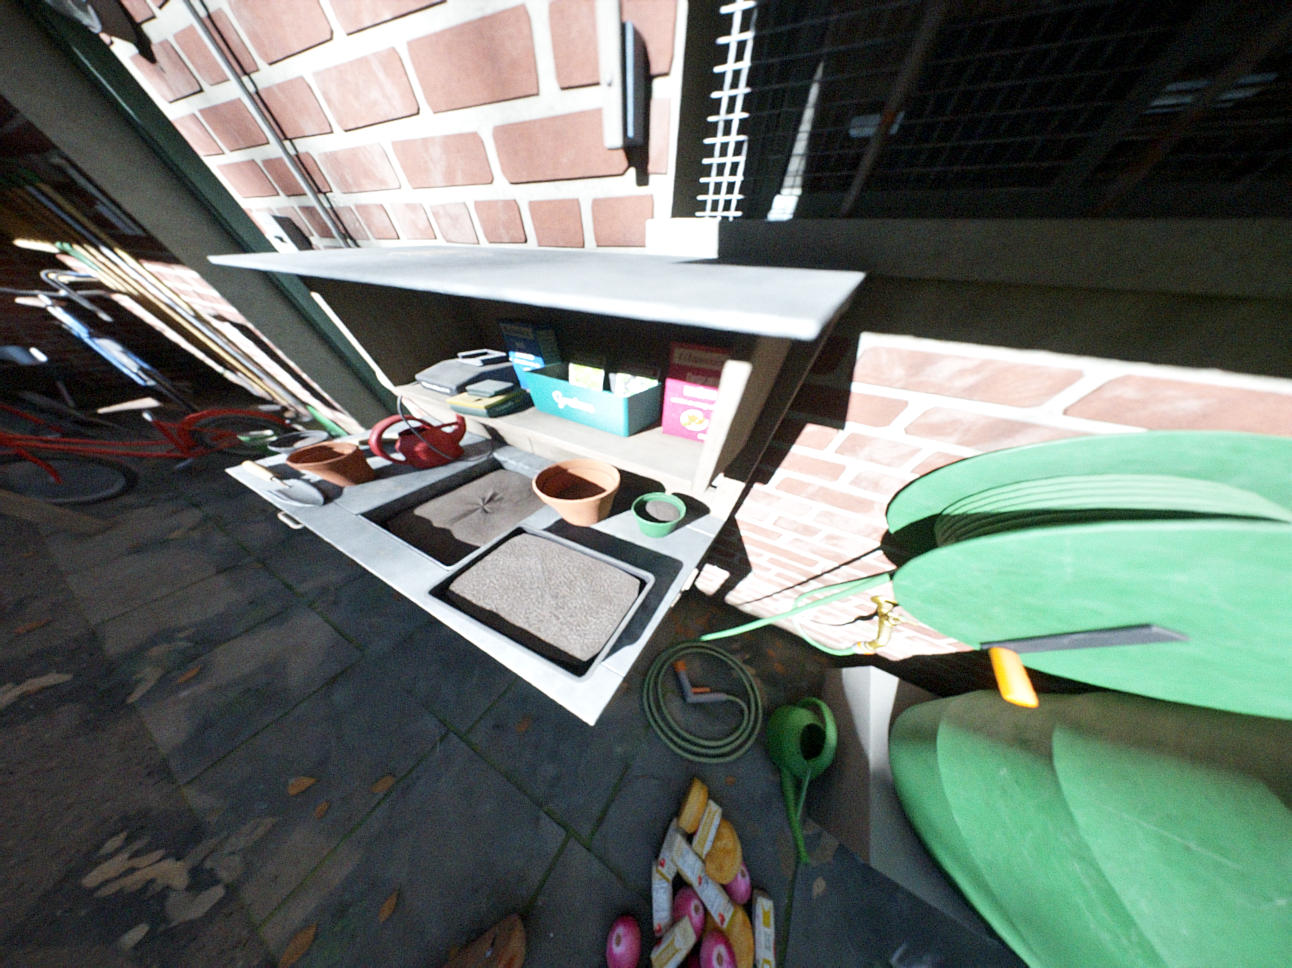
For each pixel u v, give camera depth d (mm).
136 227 1029
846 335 346
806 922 643
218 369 2616
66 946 575
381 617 1133
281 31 372
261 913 615
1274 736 322
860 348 349
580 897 653
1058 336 273
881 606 683
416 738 853
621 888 665
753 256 324
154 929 595
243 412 1784
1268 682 230
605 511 594
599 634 406
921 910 665
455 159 393
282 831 703
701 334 399
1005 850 420
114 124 910
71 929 590
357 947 590
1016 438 344
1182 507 234
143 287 1424
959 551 269
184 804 729
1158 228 210
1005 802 435
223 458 1922
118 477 1544
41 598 1116
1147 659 265
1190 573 198
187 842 683
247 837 692
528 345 469
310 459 641
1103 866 334
